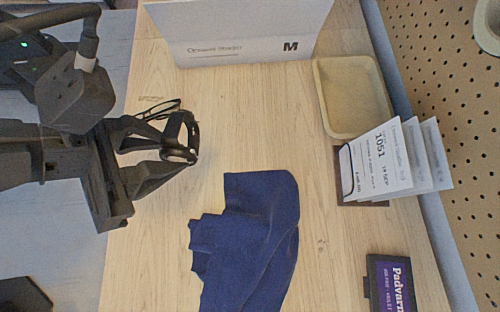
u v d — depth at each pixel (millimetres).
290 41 508
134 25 746
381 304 386
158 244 430
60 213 554
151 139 306
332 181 470
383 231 439
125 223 238
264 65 562
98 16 151
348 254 425
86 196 248
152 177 257
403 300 388
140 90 538
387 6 509
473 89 329
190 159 315
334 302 400
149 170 252
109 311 395
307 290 406
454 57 355
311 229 439
